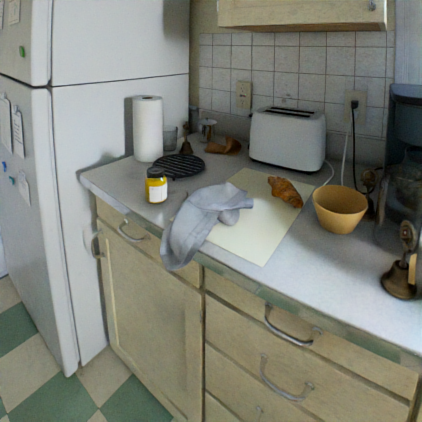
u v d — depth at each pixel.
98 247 0.854
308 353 0.382
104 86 0.912
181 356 0.581
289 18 0.723
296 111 0.954
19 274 0.951
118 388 0.715
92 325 0.802
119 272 0.744
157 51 1.125
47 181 0.727
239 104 1.155
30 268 0.830
